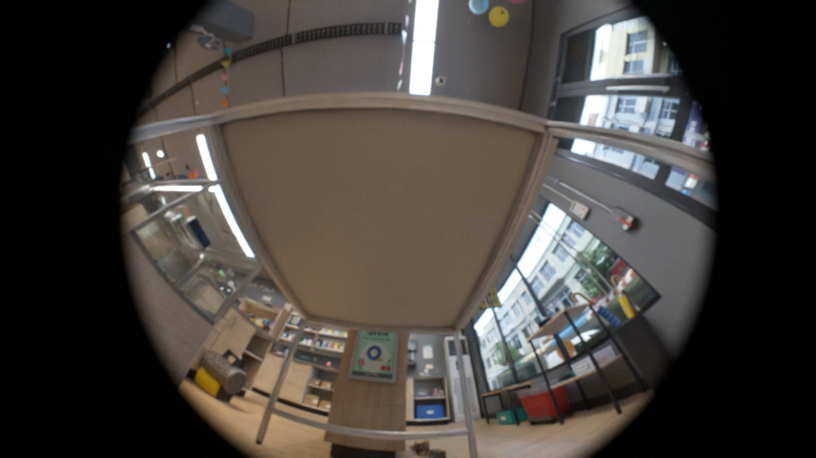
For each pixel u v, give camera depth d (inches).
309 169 17.80
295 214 20.98
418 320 36.83
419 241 23.55
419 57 71.42
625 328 20.34
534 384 49.24
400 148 17.00
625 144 6.76
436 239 23.41
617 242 32.74
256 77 67.86
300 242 23.67
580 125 10.29
